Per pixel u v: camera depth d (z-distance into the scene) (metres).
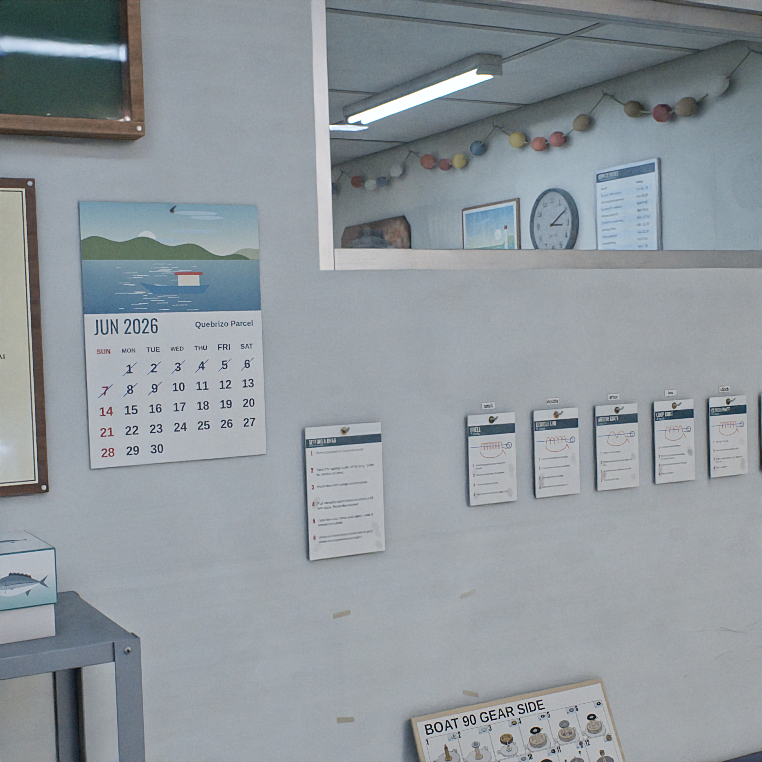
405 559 2.156
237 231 1.982
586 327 2.341
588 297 2.342
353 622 2.108
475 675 2.235
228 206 1.973
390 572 2.142
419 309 2.158
